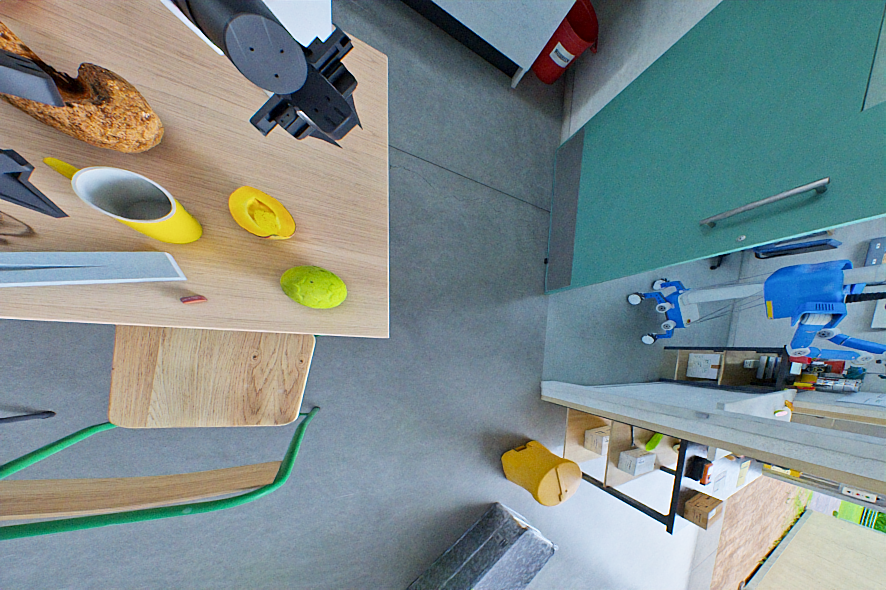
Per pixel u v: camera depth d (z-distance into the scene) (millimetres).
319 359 1155
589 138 1395
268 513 1143
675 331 2718
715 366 2446
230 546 1093
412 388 1388
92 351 837
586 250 1432
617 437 1571
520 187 1539
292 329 530
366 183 557
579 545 2404
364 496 1344
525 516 1979
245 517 1104
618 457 1609
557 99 1579
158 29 394
